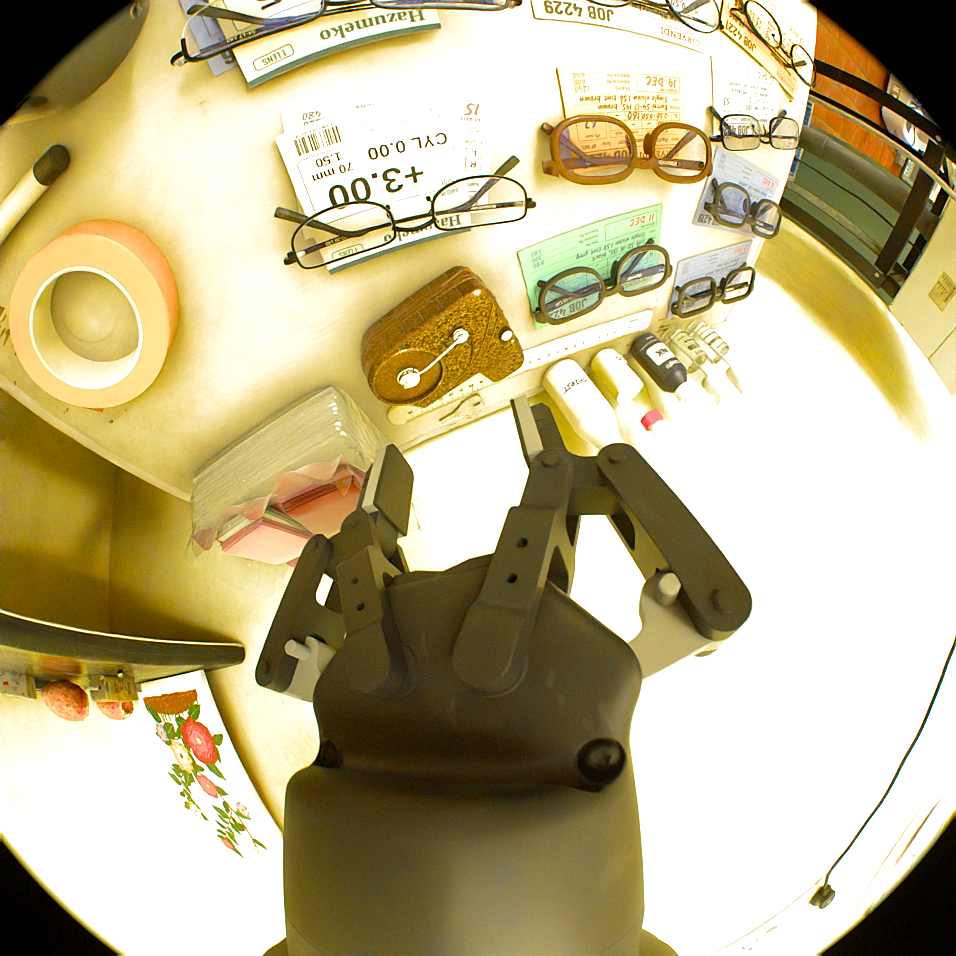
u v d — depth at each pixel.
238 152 0.072
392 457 0.138
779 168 0.120
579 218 0.172
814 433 0.290
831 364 0.323
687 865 0.128
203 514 0.210
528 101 0.092
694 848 0.138
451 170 0.119
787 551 0.249
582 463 0.094
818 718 0.161
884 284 0.172
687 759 0.193
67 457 0.338
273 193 0.100
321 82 0.059
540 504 0.084
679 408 0.337
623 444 0.086
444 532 0.324
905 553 0.184
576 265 0.208
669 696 0.226
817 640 0.200
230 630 0.312
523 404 0.119
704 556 0.057
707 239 0.206
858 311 0.362
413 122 0.089
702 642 0.051
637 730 0.219
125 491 0.457
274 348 0.179
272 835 0.185
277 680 0.078
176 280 0.108
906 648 0.133
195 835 0.177
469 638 0.059
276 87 0.052
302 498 0.214
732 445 0.308
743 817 0.139
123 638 0.153
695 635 0.053
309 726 0.259
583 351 0.308
